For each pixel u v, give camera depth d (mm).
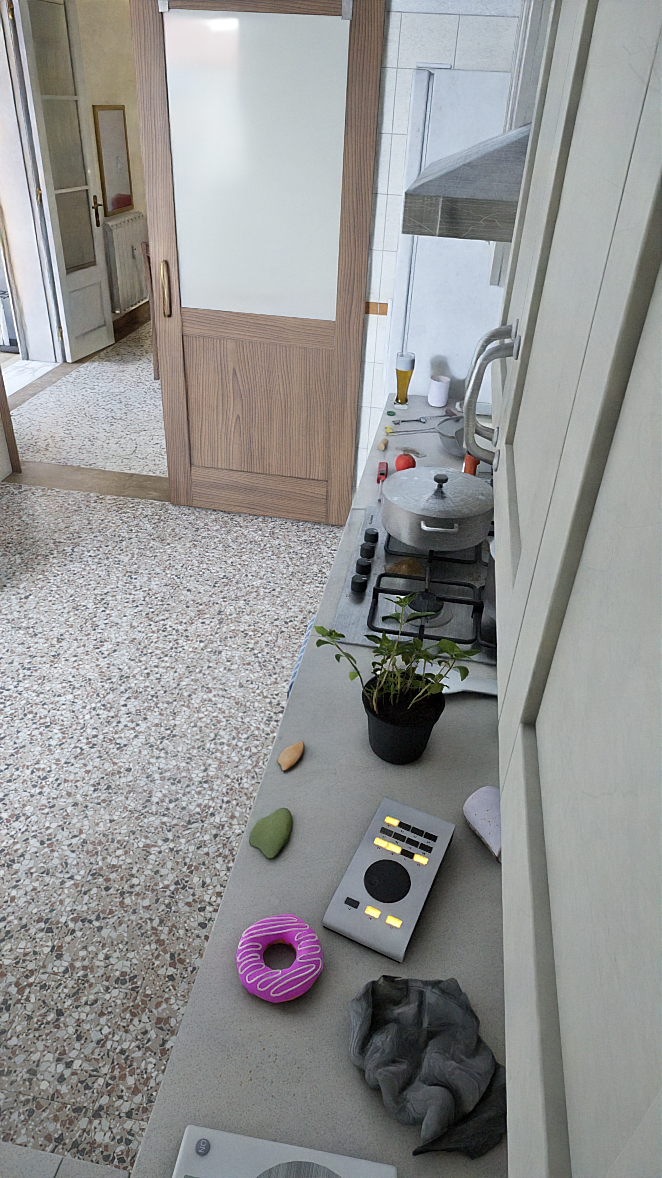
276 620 3011
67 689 2613
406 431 2196
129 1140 1508
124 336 6278
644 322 271
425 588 1519
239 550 3454
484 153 1042
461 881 1007
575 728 293
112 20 5678
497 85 2144
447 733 1241
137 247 6411
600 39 479
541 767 351
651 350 256
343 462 3487
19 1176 714
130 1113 1547
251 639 2899
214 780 2301
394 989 829
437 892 991
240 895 974
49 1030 1675
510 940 327
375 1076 763
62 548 3397
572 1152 224
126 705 2560
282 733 1224
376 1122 766
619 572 259
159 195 2992
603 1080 205
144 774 2308
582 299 364
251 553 3437
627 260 276
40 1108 1547
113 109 5821
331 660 1387
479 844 1059
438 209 991
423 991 837
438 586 1603
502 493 647
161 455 4299
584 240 434
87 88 5453
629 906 202
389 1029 809
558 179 574
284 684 2688
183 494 3730
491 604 1428
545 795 333
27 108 4754
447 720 1267
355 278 3036
